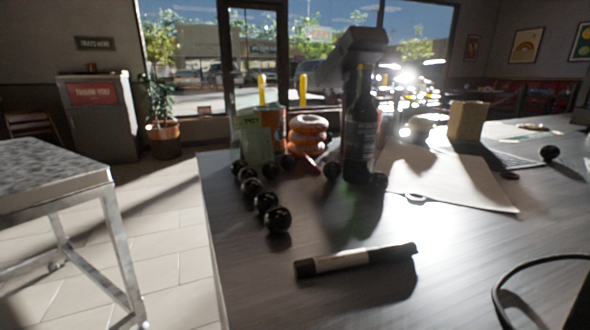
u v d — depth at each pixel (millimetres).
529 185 453
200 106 3965
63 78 2828
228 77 4056
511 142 733
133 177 2929
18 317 1238
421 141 636
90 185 888
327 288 238
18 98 3179
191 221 2054
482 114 726
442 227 331
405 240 282
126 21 3350
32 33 3052
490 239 306
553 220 345
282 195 421
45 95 3267
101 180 914
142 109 3724
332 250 290
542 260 233
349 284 242
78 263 1431
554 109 4771
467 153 620
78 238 1837
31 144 1230
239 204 392
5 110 3167
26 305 1304
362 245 298
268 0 3933
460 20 5419
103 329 1180
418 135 730
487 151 635
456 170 522
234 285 242
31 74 3158
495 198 405
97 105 3019
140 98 3673
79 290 1394
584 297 178
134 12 3367
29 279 1472
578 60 4670
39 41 3096
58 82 2822
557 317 208
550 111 4460
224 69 3998
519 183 461
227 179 484
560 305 219
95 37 3269
